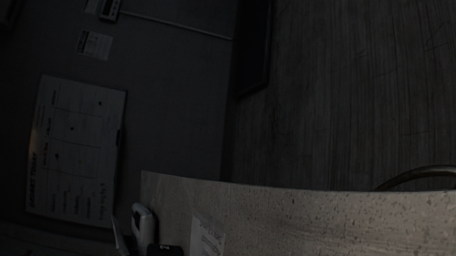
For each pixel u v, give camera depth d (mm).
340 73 1674
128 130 2328
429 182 1065
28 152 1844
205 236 429
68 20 2209
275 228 278
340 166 1533
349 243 195
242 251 324
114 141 2238
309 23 2035
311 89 1883
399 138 1247
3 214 1615
